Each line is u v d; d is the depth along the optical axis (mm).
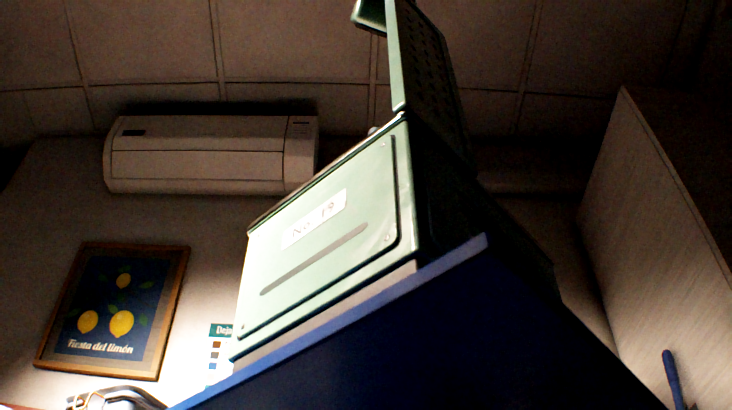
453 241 412
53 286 1741
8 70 2102
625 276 1623
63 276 1775
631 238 1593
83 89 2198
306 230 479
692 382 1212
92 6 1943
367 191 446
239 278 1817
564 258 1939
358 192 455
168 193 2091
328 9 2006
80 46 2057
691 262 1261
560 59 2143
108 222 1970
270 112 2311
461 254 248
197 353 1604
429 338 282
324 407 331
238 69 2169
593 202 1883
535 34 2079
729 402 1053
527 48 2121
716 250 1158
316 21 2038
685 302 1278
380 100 2281
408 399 325
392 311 266
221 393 322
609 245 1746
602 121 2342
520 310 267
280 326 431
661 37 2054
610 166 1748
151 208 2033
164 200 2066
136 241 1910
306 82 2227
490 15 2022
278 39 2085
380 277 386
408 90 507
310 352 290
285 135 2051
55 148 2280
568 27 2046
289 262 470
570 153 2386
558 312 270
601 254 1805
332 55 2138
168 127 2066
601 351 298
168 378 1536
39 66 2103
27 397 1437
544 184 2143
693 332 1231
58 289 1734
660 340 1388
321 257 439
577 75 2191
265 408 333
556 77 2201
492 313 268
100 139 2331
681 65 2136
